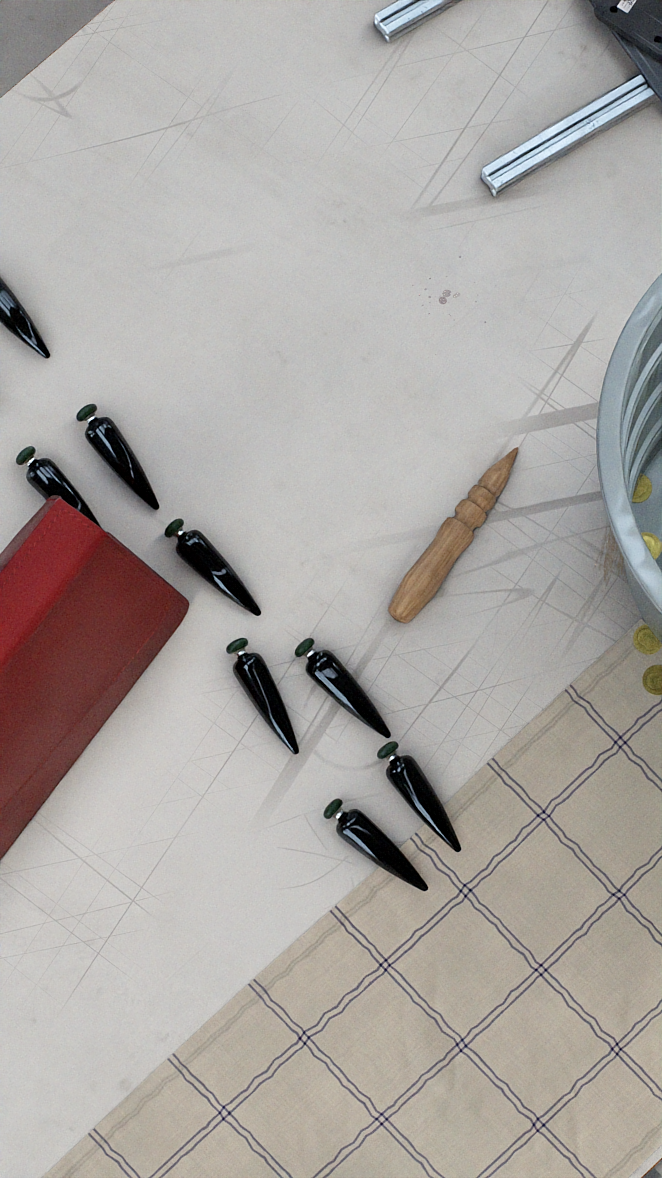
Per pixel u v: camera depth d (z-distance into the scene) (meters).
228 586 1.857
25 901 1.834
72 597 1.673
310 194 1.929
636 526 1.557
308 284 1.916
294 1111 1.807
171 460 1.892
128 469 1.871
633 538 1.556
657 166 1.934
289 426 1.897
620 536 1.558
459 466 1.892
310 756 1.853
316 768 1.852
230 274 1.917
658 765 1.852
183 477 1.889
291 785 1.850
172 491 1.888
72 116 1.939
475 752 1.854
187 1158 1.801
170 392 1.901
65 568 1.659
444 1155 1.802
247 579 1.876
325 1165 1.800
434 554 1.854
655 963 1.826
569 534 1.883
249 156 1.934
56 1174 1.798
